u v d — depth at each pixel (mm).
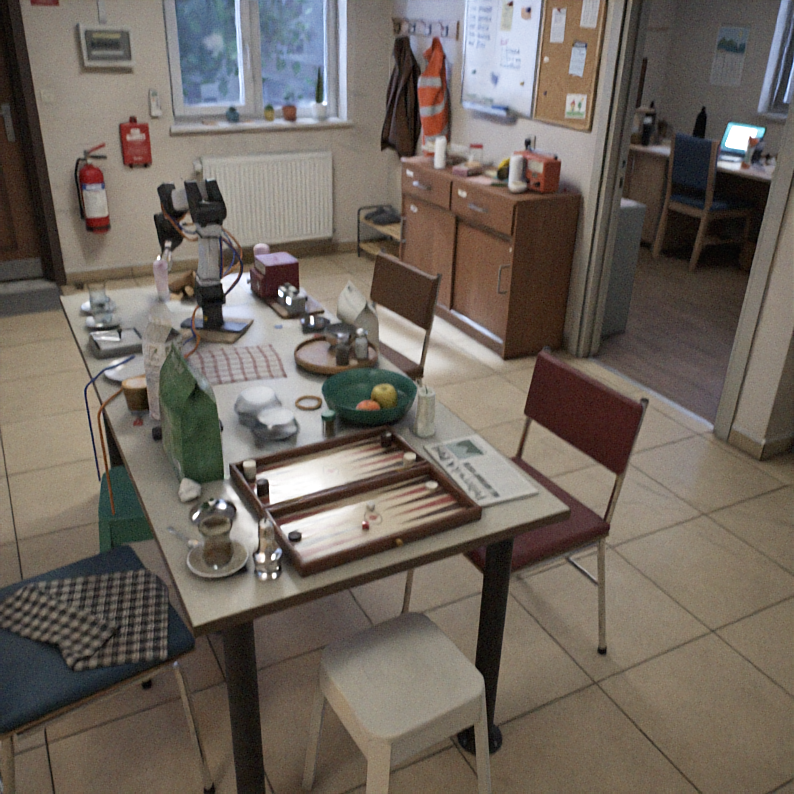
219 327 2452
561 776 1923
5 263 5032
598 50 3668
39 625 1657
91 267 5100
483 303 4299
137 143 4880
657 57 6531
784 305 3072
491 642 1836
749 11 5838
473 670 1652
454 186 4257
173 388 1640
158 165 5039
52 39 4490
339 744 1988
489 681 1892
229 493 1668
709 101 6296
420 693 1593
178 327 2500
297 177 5370
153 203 5121
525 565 1944
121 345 2308
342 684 1609
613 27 3570
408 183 4703
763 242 3088
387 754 1514
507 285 4065
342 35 5308
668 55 6570
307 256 5776
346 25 5233
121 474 2290
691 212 5655
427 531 1541
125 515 2111
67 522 2791
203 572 1417
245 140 5231
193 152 5107
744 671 2247
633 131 6554
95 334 2374
